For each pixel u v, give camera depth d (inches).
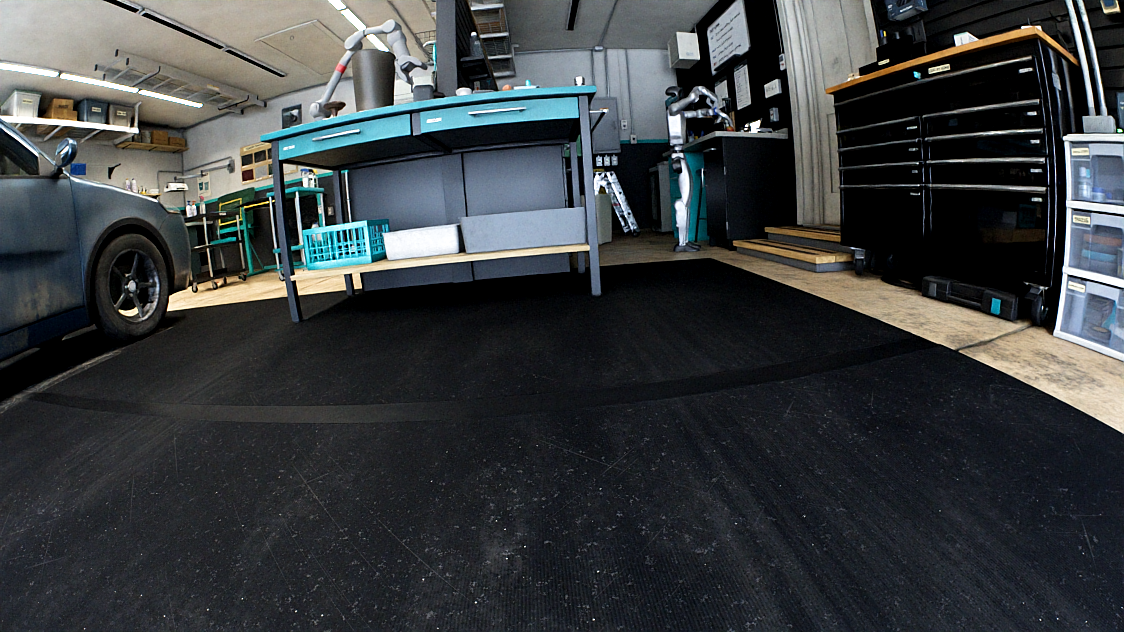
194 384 36.72
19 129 51.20
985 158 36.49
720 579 14.36
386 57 61.12
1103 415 14.43
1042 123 26.65
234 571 13.29
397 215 92.62
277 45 124.71
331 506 19.60
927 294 52.23
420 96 61.45
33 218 28.88
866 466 19.56
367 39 145.45
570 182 208.57
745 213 118.02
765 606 12.51
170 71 97.13
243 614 11.02
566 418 29.85
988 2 37.00
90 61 65.48
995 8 35.87
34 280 30.10
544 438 27.24
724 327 48.09
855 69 84.67
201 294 127.80
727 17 134.04
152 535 13.54
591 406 31.45
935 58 40.00
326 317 68.64
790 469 20.91
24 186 25.96
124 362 44.11
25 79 42.74
